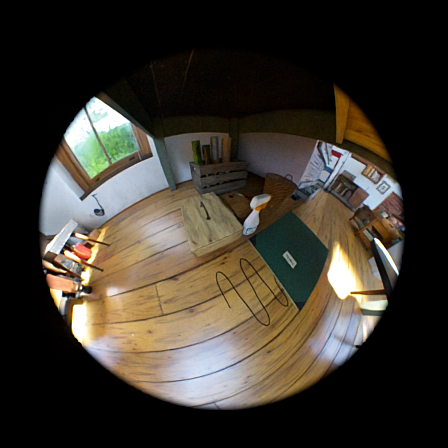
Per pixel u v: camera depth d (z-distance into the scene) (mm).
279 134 324
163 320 169
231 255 365
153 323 150
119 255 313
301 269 277
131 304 171
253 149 601
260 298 241
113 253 312
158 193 788
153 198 724
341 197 1115
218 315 209
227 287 279
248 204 580
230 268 329
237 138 608
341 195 1021
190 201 475
